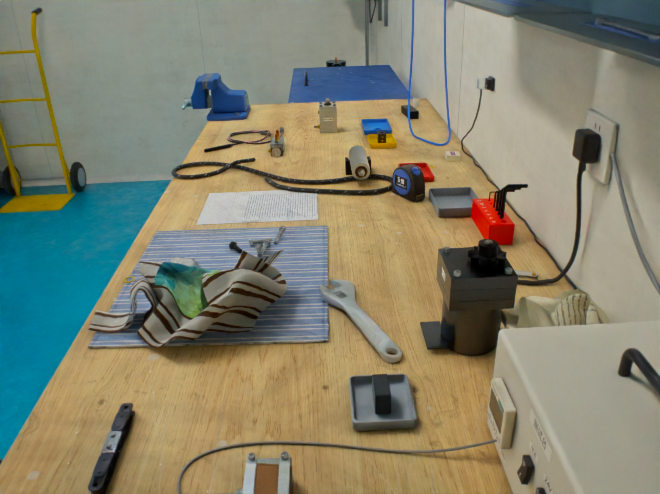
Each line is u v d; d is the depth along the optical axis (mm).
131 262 1006
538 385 495
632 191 718
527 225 1079
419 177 1191
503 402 531
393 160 1450
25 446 624
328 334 795
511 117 1168
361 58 3706
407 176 1189
